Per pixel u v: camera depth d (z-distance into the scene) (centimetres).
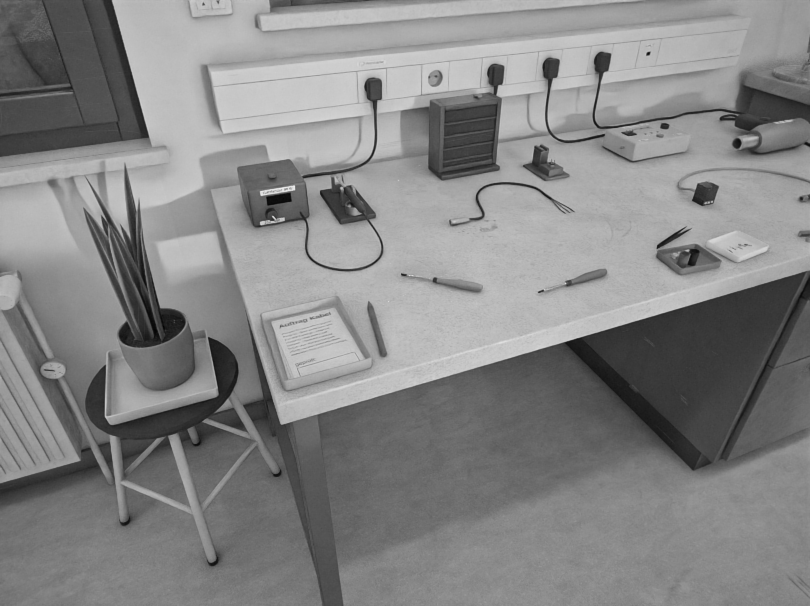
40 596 135.0
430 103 131.0
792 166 140.3
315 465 91.4
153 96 120.0
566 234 113.2
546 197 127.1
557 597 133.8
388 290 97.6
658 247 108.2
